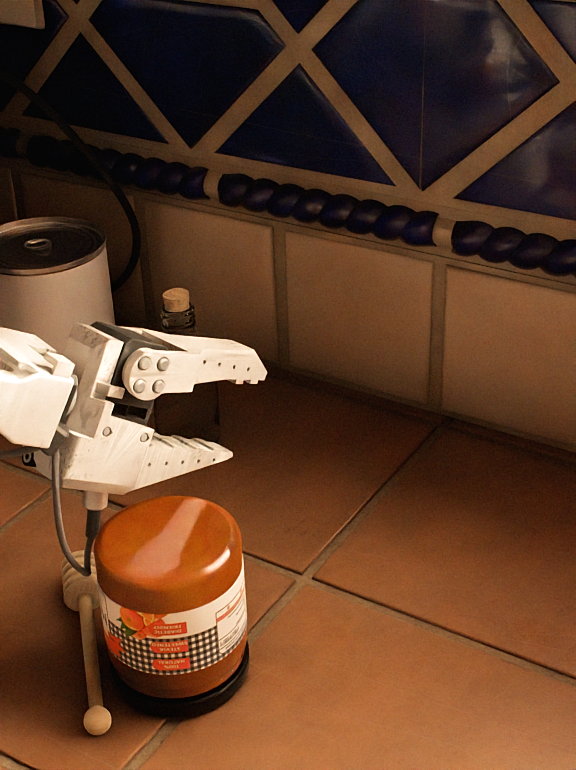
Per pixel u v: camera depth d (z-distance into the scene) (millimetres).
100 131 784
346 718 523
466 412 724
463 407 723
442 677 543
